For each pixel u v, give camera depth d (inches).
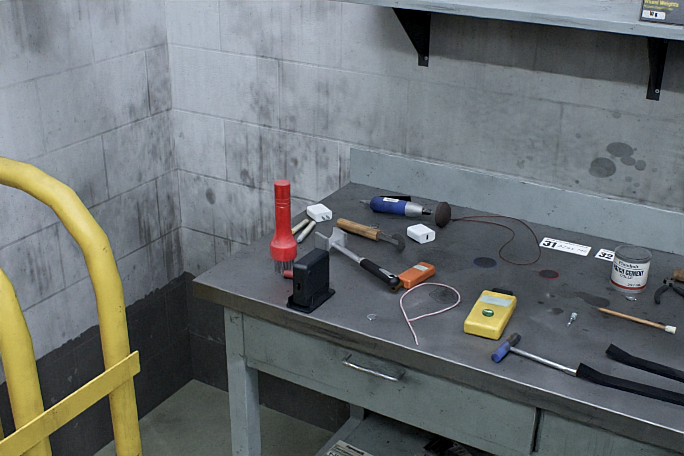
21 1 78.11
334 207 83.07
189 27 94.69
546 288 68.10
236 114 95.73
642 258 66.40
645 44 70.29
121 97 92.56
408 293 67.07
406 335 61.22
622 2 70.02
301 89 89.92
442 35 79.43
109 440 103.62
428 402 63.14
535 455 60.37
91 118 89.32
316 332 63.72
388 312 64.26
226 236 103.49
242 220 101.15
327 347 66.40
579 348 59.83
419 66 81.83
